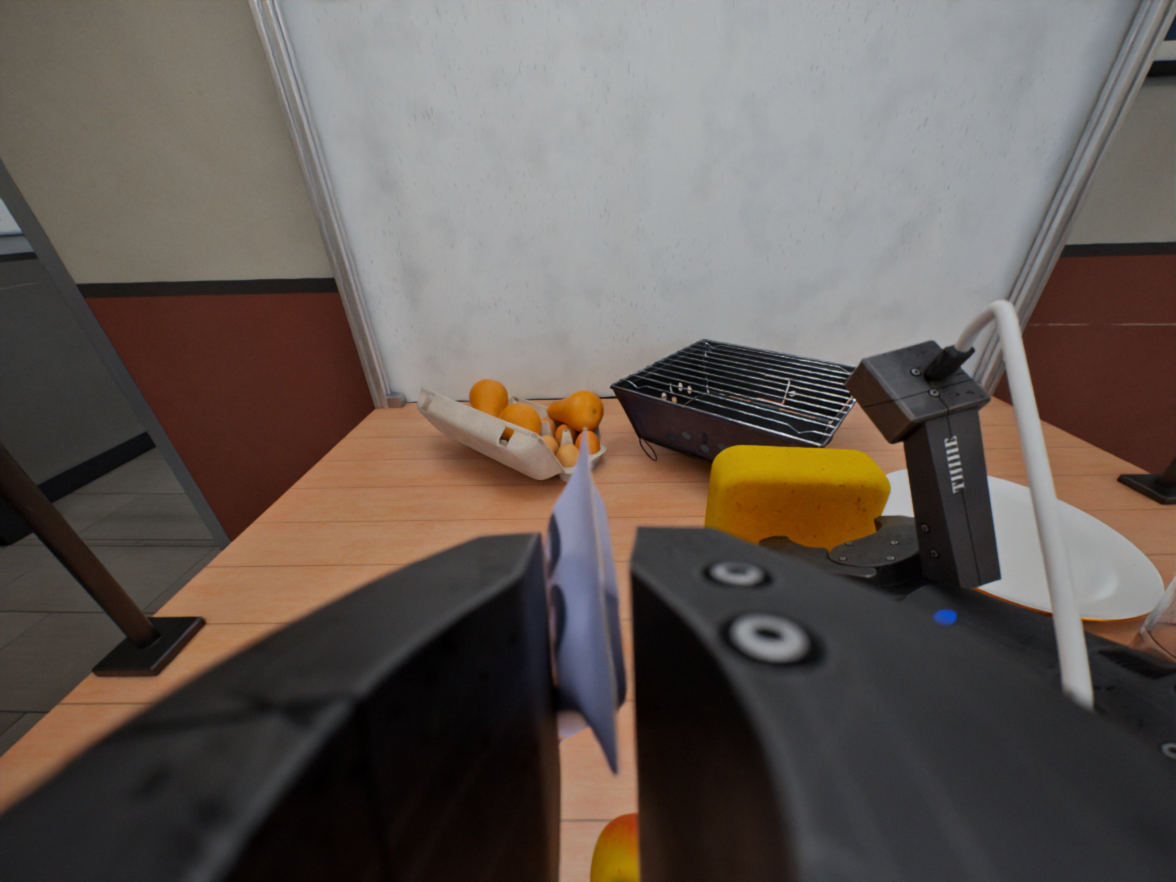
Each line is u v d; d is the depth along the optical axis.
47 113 0.757
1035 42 0.650
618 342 0.891
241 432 1.078
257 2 0.610
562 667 0.078
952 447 0.199
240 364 0.985
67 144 0.780
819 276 0.817
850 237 0.783
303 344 0.955
